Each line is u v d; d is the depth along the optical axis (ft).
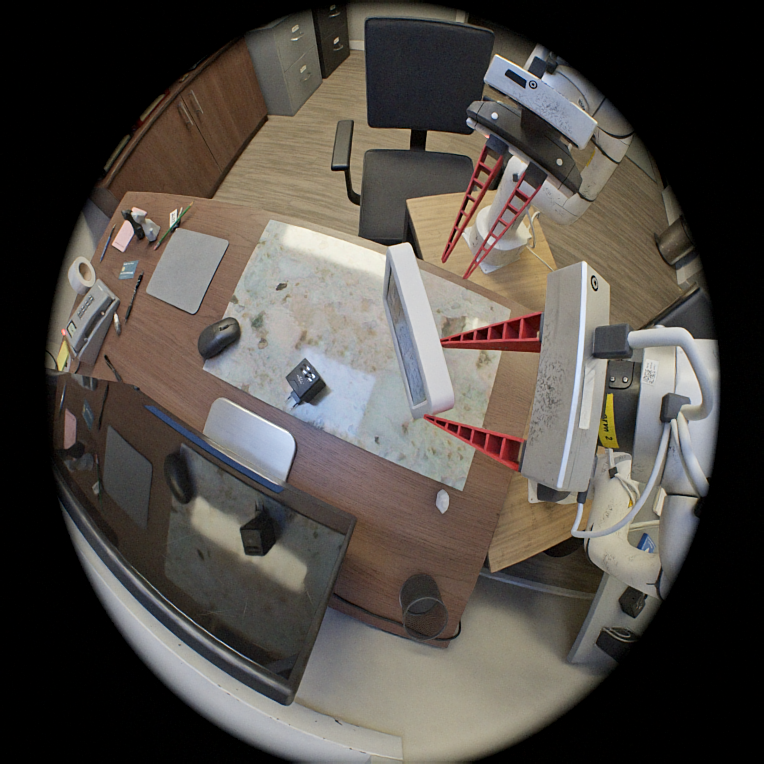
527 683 1.367
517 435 1.852
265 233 2.078
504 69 0.448
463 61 2.060
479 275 2.283
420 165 3.234
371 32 1.828
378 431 1.852
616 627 1.569
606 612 1.616
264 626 0.502
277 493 1.268
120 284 2.071
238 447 1.815
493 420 1.868
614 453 1.288
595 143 1.032
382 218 3.108
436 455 1.827
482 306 1.973
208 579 0.545
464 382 1.894
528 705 1.121
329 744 0.695
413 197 3.156
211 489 0.972
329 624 1.579
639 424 0.351
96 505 0.478
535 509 2.005
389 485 1.814
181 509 0.740
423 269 2.028
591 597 3.542
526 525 1.988
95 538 0.401
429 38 1.860
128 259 2.112
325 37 4.476
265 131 5.262
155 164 3.155
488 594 3.010
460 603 1.688
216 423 1.839
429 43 1.917
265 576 0.675
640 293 4.635
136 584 0.392
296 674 0.416
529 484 2.020
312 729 0.735
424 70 2.244
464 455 1.825
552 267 2.303
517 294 2.259
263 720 0.709
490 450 0.698
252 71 3.908
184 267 2.052
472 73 2.180
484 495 1.797
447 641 1.644
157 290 2.028
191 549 0.606
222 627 0.436
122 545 0.445
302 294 1.993
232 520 0.856
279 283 2.009
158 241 2.124
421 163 3.241
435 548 1.750
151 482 0.760
